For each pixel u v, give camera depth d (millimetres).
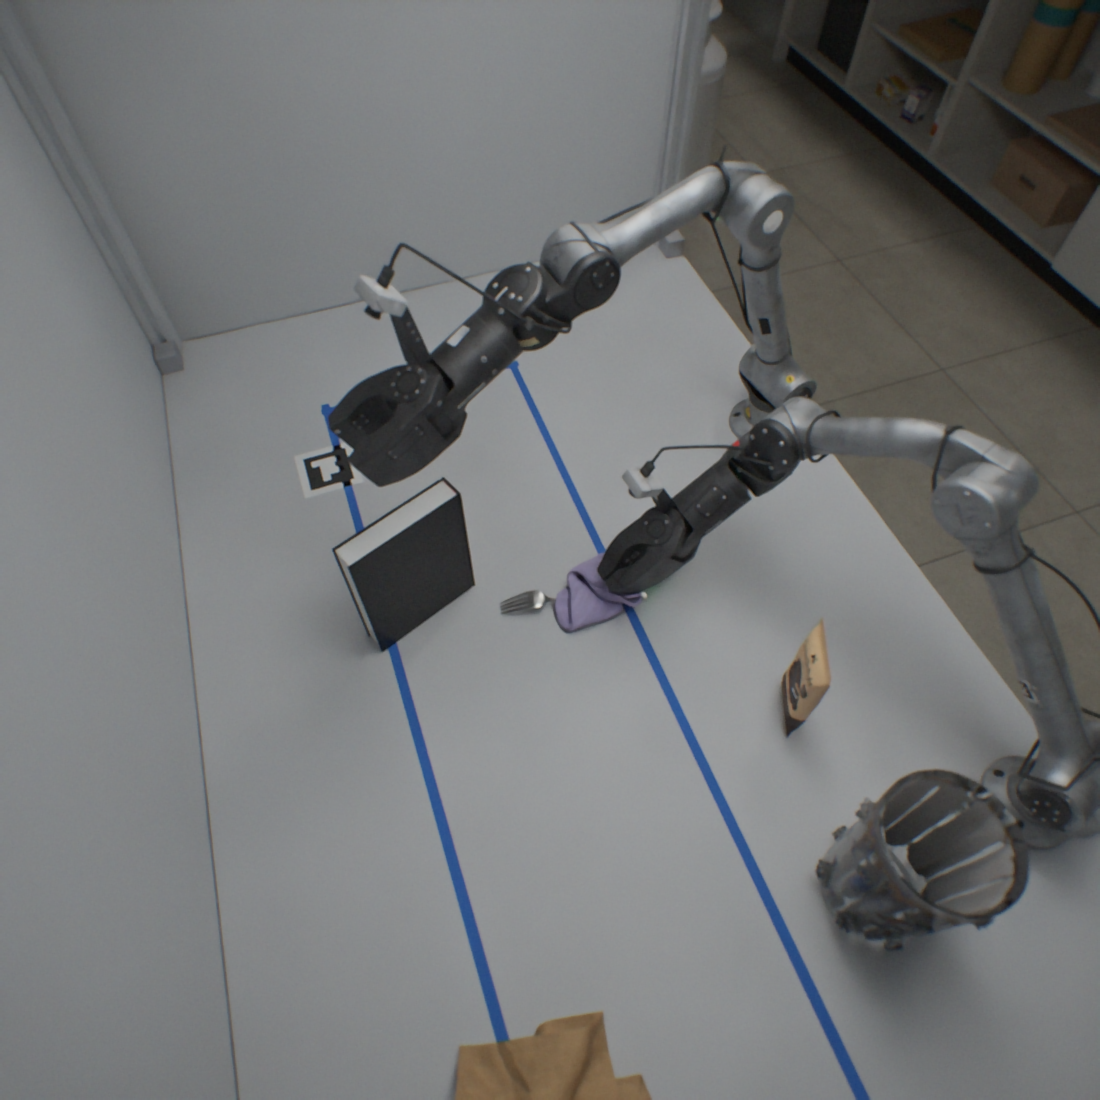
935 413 2307
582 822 901
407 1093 755
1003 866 695
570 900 853
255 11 1033
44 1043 487
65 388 859
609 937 832
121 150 1109
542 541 1128
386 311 703
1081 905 847
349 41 1099
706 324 1397
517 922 841
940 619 1050
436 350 797
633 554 1004
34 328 821
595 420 1264
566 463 1212
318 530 1142
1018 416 2298
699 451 1225
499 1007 796
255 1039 781
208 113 1110
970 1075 760
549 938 832
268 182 1214
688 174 2850
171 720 881
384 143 1228
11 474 671
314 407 1285
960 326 2528
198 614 1062
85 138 1082
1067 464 2191
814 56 3381
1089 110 2480
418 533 905
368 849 885
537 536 1133
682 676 1005
